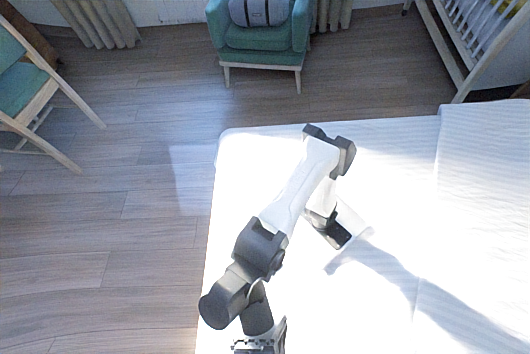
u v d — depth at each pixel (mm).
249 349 454
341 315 788
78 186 1834
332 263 864
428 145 1065
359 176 1018
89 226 1674
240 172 1061
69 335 1379
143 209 1706
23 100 1580
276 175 1048
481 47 1618
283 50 1874
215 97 2179
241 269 454
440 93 2015
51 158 1976
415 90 2051
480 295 761
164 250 1559
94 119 1997
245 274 447
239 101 2136
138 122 2100
